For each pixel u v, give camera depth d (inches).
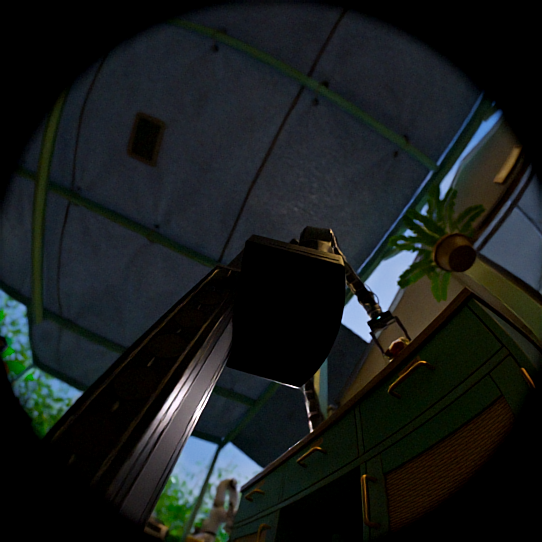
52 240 102.78
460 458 13.55
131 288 112.00
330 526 28.63
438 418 16.90
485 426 13.29
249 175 87.56
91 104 76.66
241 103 77.35
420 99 73.81
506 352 14.50
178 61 71.43
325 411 74.58
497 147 64.40
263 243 25.17
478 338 17.35
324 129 81.05
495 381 14.23
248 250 25.23
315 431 31.52
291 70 69.46
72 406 10.99
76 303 119.11
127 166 88.58
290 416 144.21
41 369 147.82
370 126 79.52
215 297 22.84
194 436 169.14
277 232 98.93
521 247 82.95
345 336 117.16
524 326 36.26
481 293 49.71
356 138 82.35
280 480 32.70
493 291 38.83
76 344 135.16
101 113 78.30
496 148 64.73
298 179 88.96
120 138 82.44
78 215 98.52
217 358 22.53
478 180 68.71
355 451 23.11
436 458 15.25
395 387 21.45
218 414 158.97
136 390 12.85
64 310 124.11
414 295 73.63
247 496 35.76
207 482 147.33
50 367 152.74
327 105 77.93
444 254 41.01
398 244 51.99
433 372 19.87
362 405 26.42
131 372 13.80
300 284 25.73
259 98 77.00
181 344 16.73
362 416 25.34
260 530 26.39
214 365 22.03
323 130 81.22
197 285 24.13
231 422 163.93
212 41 69.74
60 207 96.94
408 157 84.22
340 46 67.45
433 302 63.71
